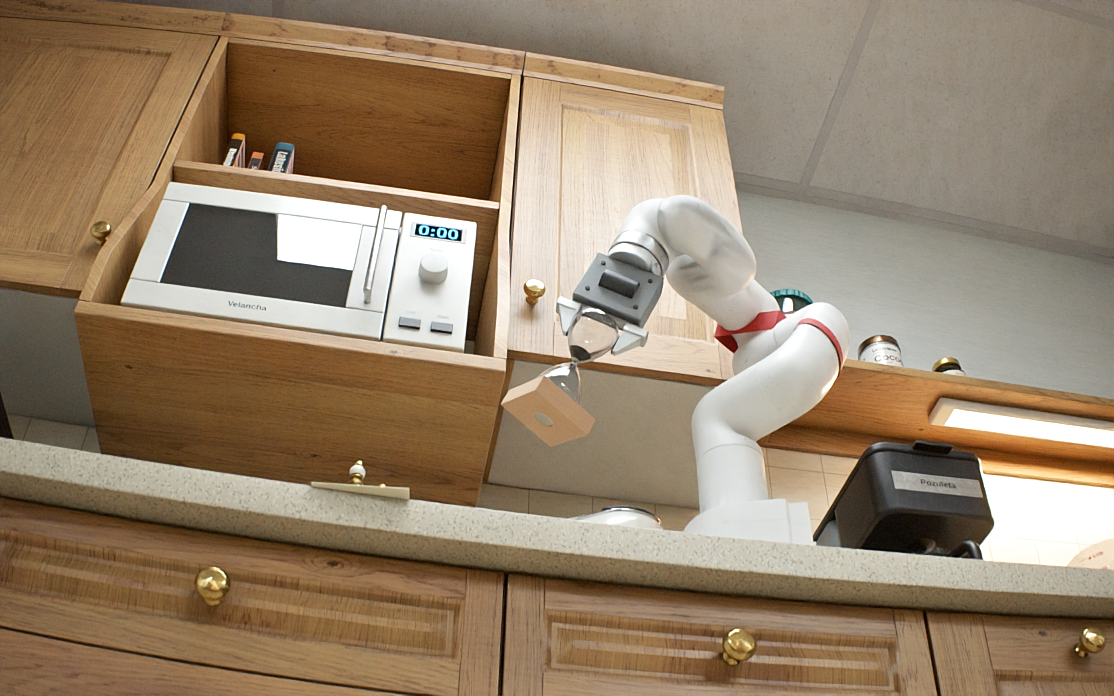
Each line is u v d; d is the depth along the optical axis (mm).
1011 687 1097
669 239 1403
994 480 2081
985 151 2458
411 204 1849
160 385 1517
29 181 1696
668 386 1685
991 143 2441
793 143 2467
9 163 1717
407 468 1639
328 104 2158
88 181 1723
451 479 1656
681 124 2117
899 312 2381
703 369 1680
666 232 1401
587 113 2094
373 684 979
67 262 1591
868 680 1077
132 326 1432
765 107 2399
